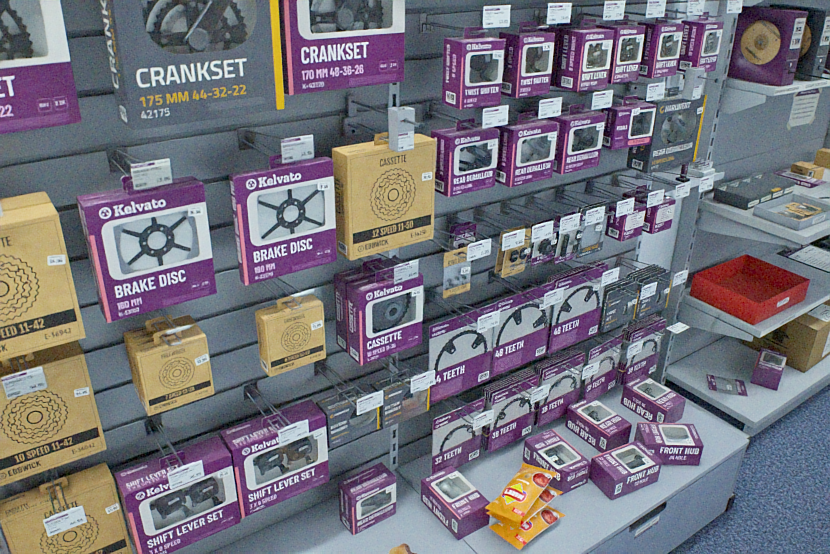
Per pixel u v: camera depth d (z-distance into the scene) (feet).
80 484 4.472
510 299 6.061
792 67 7.188
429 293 6.082
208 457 4.743
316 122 4.832
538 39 4.943
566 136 5.421
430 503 6.172
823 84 7.710
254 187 4.103
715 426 7.314
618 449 6.593
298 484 5.298
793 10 7.029
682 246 8.465
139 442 4.963
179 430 5.125
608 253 7.419
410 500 6.325
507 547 5.840
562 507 6.261
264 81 3.819
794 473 8.152
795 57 7.151
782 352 9.439
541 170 5.379
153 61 3.440
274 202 4.246
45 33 3.501
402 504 6.279
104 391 4.664
